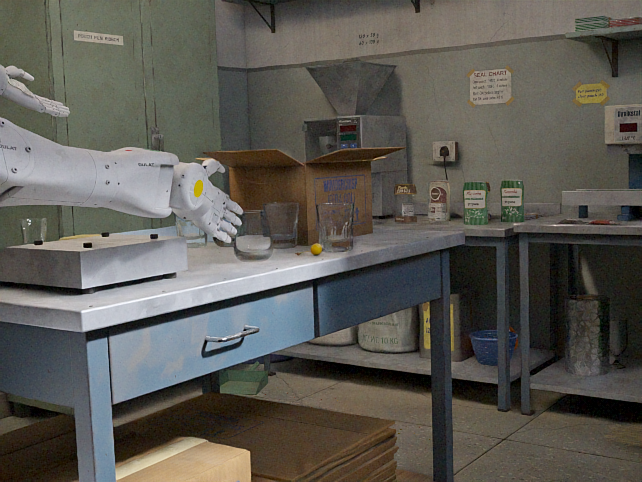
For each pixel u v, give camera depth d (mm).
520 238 3253
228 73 4566
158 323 1361
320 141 3948
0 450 1842
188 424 2235
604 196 3271
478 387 3734
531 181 3811
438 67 4016
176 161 1301
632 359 3594
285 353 3984
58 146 1124
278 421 2235
